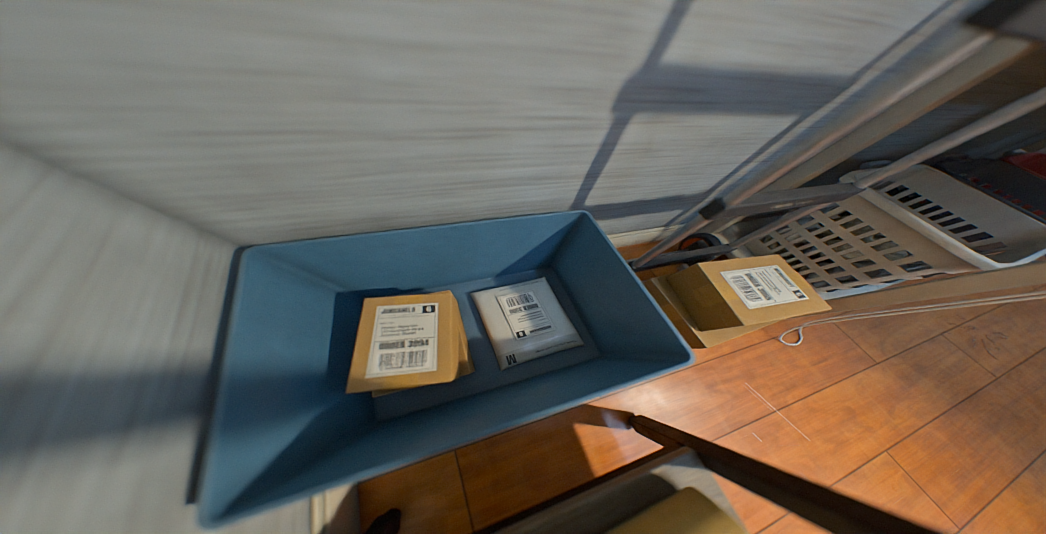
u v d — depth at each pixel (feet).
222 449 0.710
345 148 0.830
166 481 0.669
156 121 0.634
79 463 0.550
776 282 1.424
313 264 1.259
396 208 1.173
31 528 0.476
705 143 1.300
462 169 1.047
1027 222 1.628
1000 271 1.158
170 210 0.884
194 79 0.578
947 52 0.522
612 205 1.694
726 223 2.231
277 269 1.151
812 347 2.174
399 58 0.638
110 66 0.527
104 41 0.493
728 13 0.734
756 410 1.805
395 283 1.718
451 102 0.775
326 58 0.602
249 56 0.565
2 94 0.525
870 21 0.875
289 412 0.949
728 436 1.683
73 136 0.621
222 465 0.697
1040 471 1.852
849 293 2.207
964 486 1.719
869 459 1.729
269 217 1.029
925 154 1.071
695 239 2.314
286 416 0.932
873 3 0.816
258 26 0.526
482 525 1.285
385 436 1.080
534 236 1.602
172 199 0.846
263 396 0.877
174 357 0.777
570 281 1.964
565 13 0.636
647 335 1.285
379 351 1.154
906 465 1.741
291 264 1.211
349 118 0.744
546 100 0.848
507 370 1.708
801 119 1.313
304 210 1.041
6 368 0.507
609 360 1.587
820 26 0.845
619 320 1.485
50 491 0.507
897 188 2.275
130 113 0.607
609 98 0.903
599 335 1.785
